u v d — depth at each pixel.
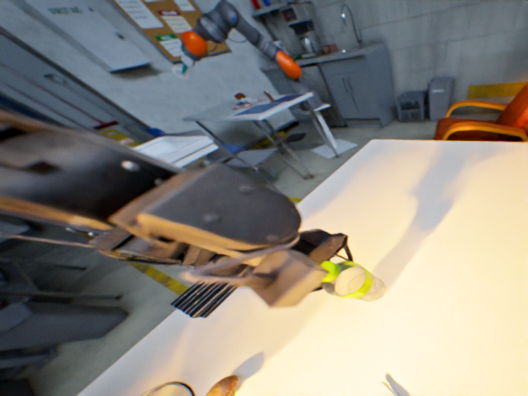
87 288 1.395
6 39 2.155
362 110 2.486
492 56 1.907
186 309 0.366
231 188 0.110
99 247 0.228
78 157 0.101
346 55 1.921
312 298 0.372
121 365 0.340
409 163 0.655
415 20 1.850
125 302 1.254
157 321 1.122
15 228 1.941
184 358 0.332
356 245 0.445
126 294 1.299
